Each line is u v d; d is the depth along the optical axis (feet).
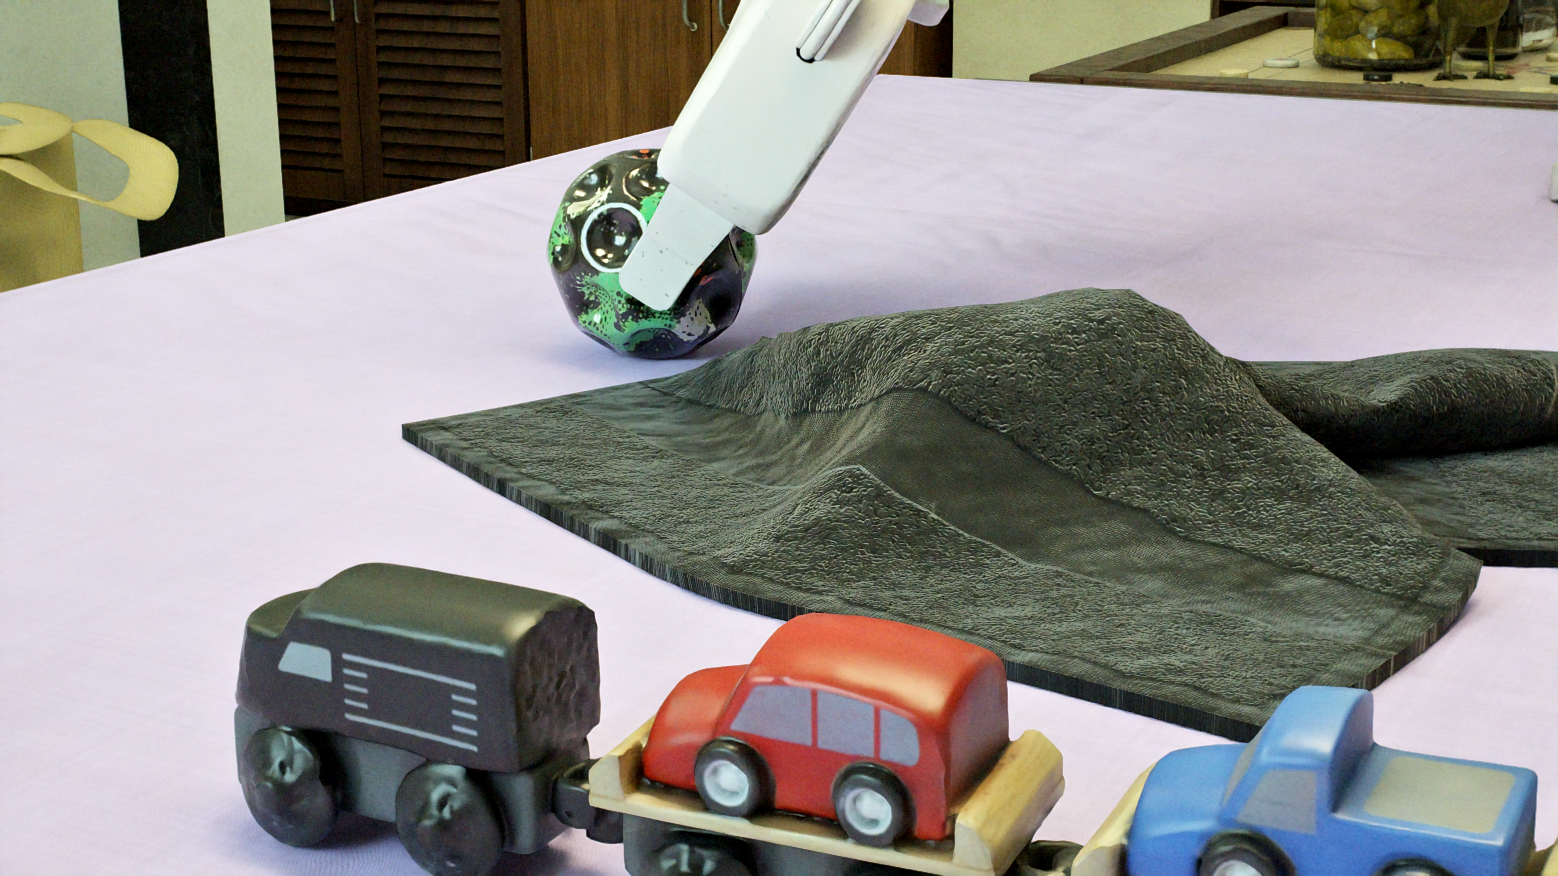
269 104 11.609
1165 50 8.480
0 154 6.259
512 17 15.753
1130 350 1.671
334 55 16.575
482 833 1.129
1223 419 1.660
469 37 16.013
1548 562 1.609
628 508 1.720
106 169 11.799
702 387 1.997
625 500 1.739
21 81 11.925
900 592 1.533
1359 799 0.936
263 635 1.172
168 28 11.018
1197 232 2.850
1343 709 0.941
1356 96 7.265
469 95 16.102
